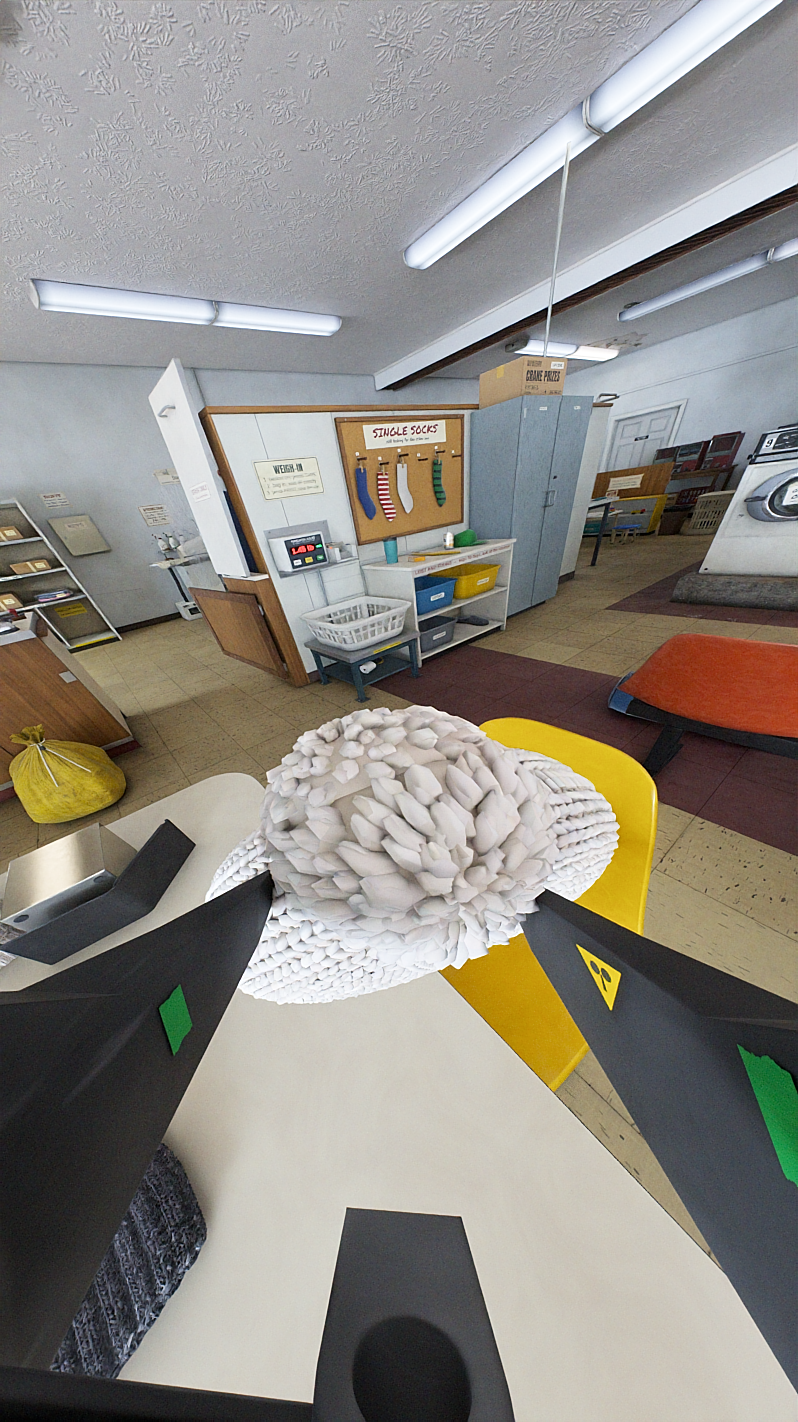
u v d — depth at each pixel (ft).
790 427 6.789
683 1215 1.795
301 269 8.392
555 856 0.256
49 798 4.564
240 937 0.277
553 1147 0.807
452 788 0.221
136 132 5.029
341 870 0.208
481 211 7.149
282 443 5.468
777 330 15.428
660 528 17.148
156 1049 0.194
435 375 17.537
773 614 7.776
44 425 11.218
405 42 4.509
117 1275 0.706
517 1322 0.645
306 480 5.917
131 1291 0.687
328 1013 1.080
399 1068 0.954
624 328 15.332
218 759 5.891
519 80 5.145
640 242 9.010
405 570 6.468
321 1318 0.673
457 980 1.770
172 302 8.633
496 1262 0.698
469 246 8.526
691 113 6.066
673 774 4.277
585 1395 0.587
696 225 8.324
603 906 1.783
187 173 5.719
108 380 11.548
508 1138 0.827
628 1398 0.581
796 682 2.384
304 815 0.247
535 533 8.367
